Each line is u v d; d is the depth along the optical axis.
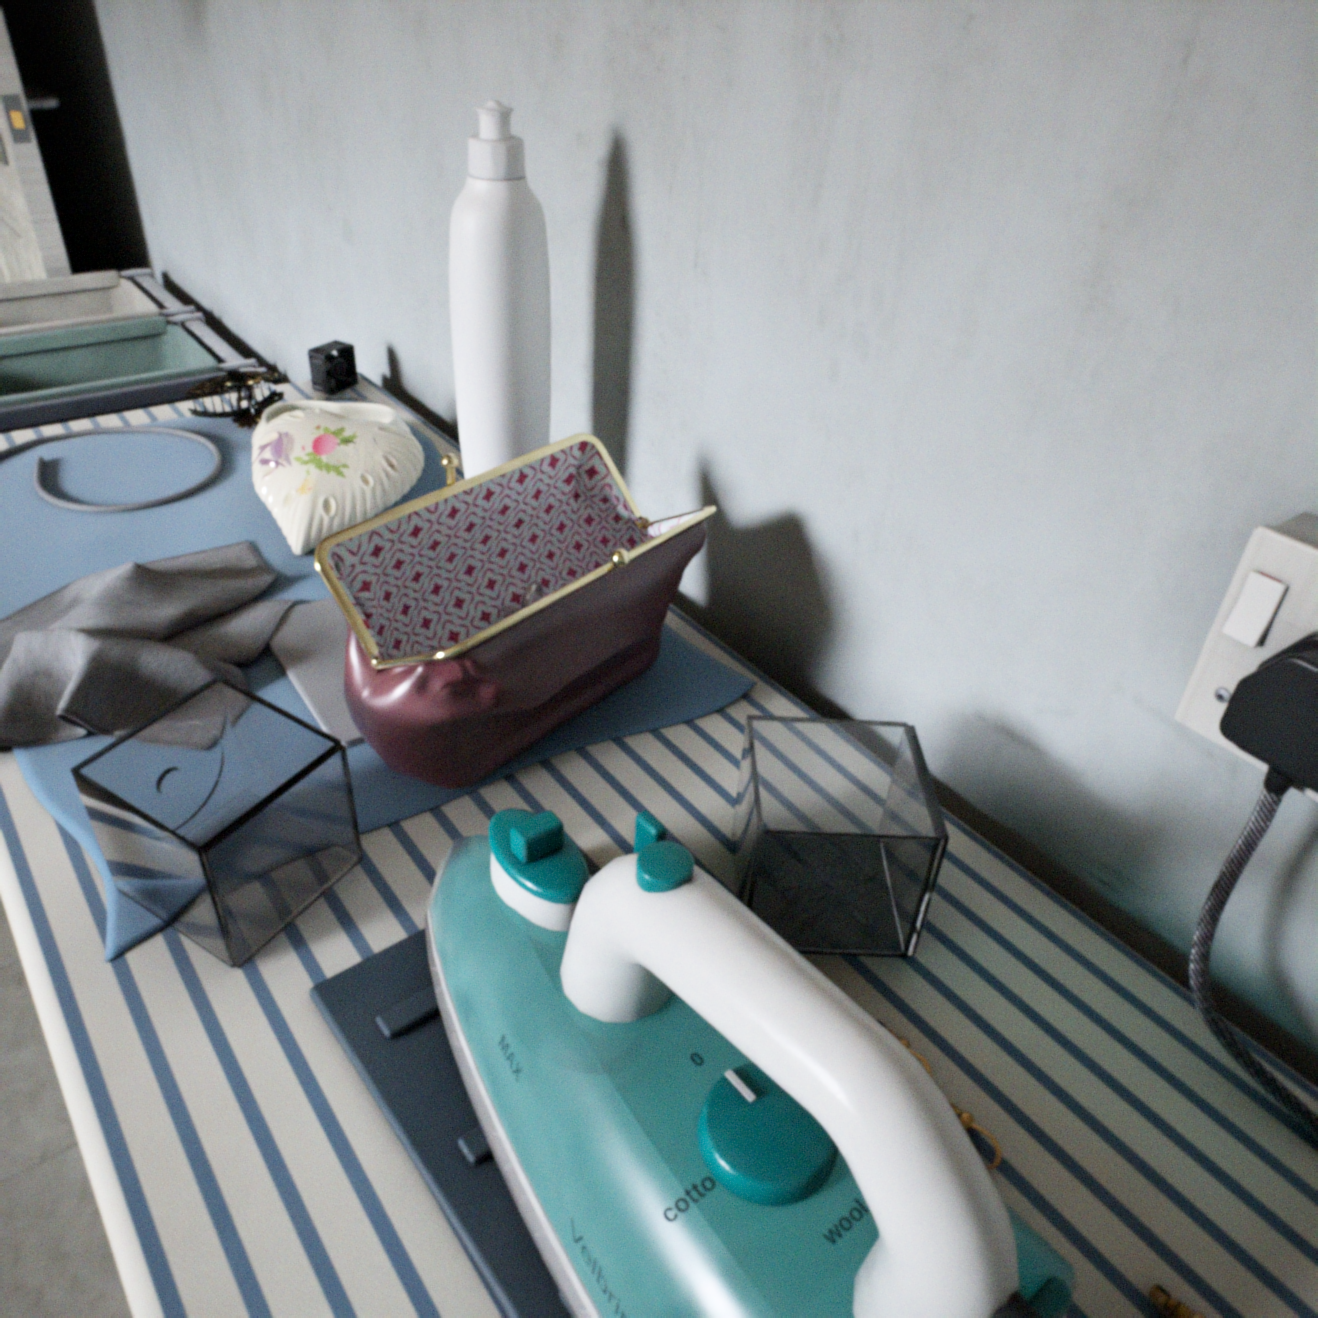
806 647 0.646
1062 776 0.516
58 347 1.335
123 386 1.210
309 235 1.092
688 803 0.546
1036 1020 0.447
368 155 0.921
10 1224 1.187
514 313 0.625
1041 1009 0.452
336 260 1.054
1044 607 0.493
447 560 0.575
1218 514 0.413
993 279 0.460
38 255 1.529
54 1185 1.225
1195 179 0.381
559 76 0.665
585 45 0.635
